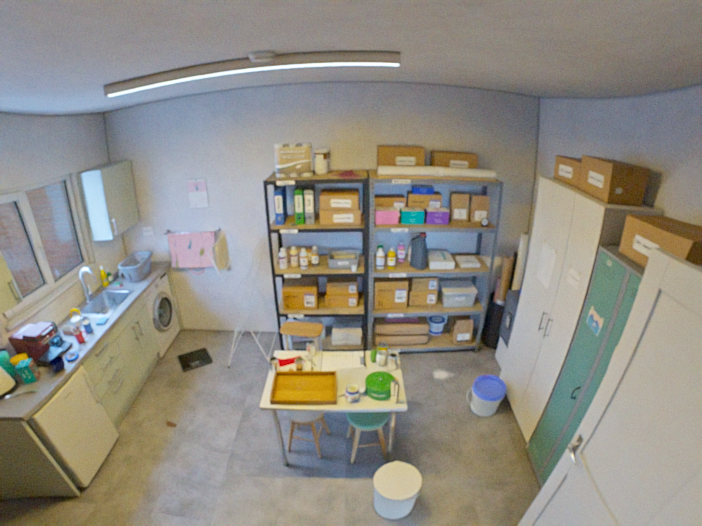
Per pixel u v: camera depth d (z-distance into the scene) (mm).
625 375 1148
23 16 621
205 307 4103
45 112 2215
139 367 3134
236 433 2801
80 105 2116
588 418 1359
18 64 947
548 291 2369
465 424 2846
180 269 3903
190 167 3427
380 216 3270
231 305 4082
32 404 1748
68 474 1995
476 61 1506
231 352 3527
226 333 4186
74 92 1517
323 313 3582
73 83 1282
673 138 1567
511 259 3409
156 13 638
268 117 3232
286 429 2873
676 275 913
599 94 1954
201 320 4181
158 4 590
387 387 2203
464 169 3021
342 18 865
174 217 3648
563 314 2142
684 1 616
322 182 3046
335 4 727
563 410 2005
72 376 2100
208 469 2419
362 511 2134
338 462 2557
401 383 2355
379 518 2072
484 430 2756
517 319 2905
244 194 3548
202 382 3378
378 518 2072
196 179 3480
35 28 673
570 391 1955
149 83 1469
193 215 3640
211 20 764
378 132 3284
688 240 1186
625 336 1170
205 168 3434
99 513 1945
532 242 2628
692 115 1480
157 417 2875
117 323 2821
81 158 2882
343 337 3791
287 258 3641
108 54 913
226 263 3864
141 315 3259
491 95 3084
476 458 2491
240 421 2934
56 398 1904
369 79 2920
